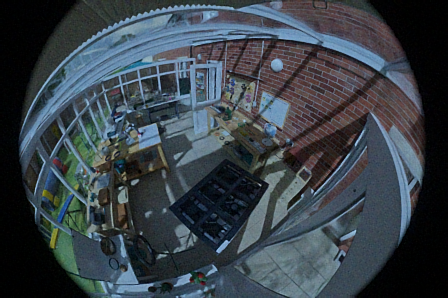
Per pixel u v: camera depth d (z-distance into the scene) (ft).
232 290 1.001
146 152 8.791
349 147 3.384
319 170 5.017
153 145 6.542
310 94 4.429
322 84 3.736
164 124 13.713
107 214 3.068
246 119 8.993
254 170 8.348
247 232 5.643
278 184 6.579
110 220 2.928
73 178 5.942
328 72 3.262
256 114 8.027
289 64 4.692
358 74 2.122
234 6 1.079
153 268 3.427
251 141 6.997
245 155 8.796
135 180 7.655
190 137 11.965
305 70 4.146
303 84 4.539
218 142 11.557
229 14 5.948
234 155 9.417
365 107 2.335
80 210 4.182
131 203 6.215
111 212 3.204
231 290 1.013
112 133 7.347
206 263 4.204
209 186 5.471
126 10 0.424
